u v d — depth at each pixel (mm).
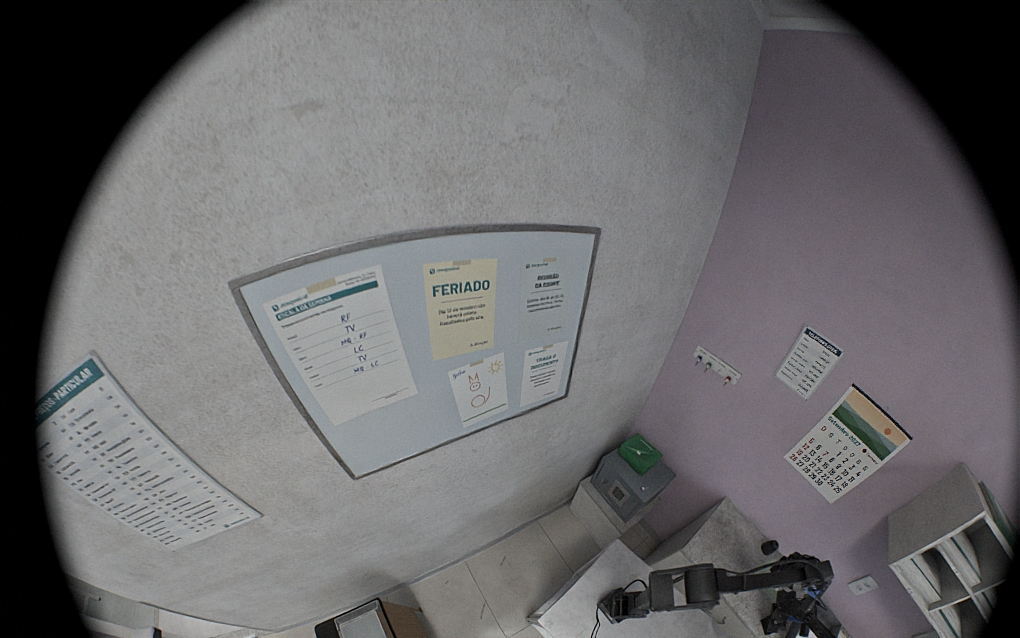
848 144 235
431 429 658
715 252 806
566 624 724
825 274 496
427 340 493
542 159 363
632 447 1373
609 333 834
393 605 937
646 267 712
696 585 371
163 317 159
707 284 895
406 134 238
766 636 610
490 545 1631
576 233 504
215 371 263
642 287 767
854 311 453
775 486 869
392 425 575
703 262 862
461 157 303
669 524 1556
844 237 394
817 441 671
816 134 293
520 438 952
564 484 1598
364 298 367
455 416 678
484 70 208
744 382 902
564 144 356
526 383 751
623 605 718
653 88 308
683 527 1447
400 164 267
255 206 184
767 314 729
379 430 560
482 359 605
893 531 363
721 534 963
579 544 1710
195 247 153
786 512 833
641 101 328
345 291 340
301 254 267
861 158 228
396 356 473
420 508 891
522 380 733
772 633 613
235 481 383
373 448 582
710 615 866
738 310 824
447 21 127
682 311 1020
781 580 370
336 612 1123
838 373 557
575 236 509
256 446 386
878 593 417
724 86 327
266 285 253
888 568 399
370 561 948
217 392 281
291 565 660
